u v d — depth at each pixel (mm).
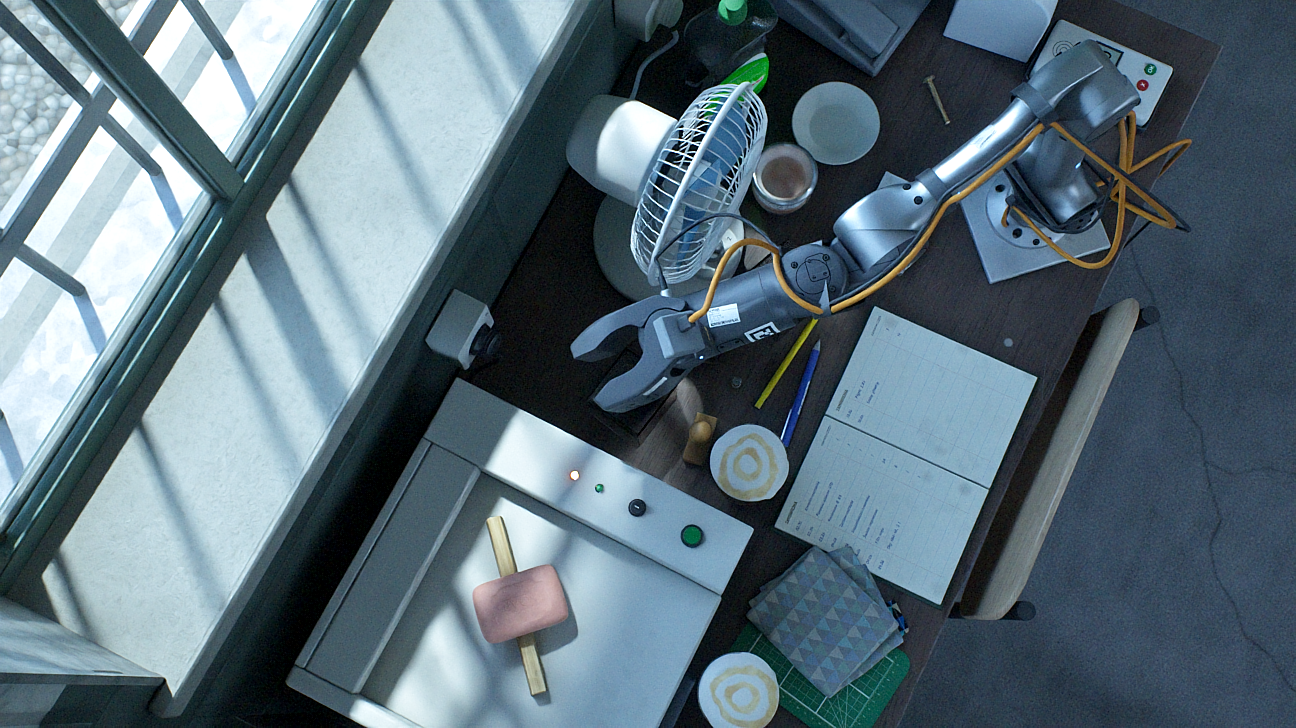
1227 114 2652
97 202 1421
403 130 1433
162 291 1365
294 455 1364
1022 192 1758
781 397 1782
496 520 1573
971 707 2432
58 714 1147
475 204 1452
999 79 1869
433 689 1555
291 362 1384
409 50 1451
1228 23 2689
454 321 1587
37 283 1403
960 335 1798
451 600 1575
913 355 1783
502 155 1461
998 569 1757
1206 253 2597
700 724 1699
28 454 1360
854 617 1706
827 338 1798
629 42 1845
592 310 1808
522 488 1561
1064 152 1513
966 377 1777
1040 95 1325
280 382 1380
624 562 1583
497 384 1788
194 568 1343
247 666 1560
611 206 1817
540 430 1572
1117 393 2544
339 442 1401
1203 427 2530
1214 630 2457
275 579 1504
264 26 1454
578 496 1557
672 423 1776
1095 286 1810
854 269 1376
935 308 1805
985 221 1819
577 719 1548
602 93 1835
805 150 1763
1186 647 2451
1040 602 2468
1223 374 2550
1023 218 1738
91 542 1349
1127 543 2488
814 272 1367
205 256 1377
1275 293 2580
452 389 1583
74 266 1407
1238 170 2629
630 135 1547
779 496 1756
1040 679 2441
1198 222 2610
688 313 1298
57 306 1398
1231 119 2650
